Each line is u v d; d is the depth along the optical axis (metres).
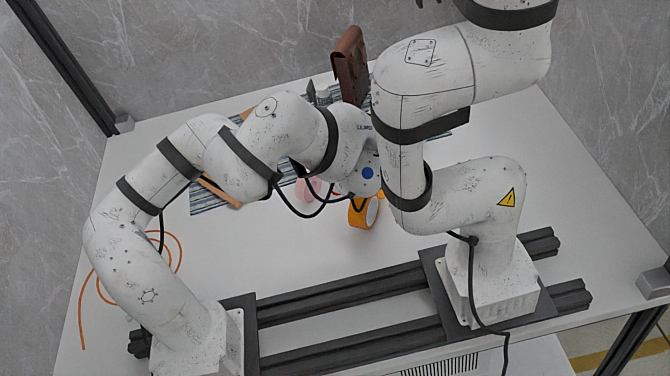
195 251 1.012
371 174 0.787
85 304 0.975
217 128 0.657
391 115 0.453
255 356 0.785
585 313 0.777
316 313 0.856
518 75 0.439
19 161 0.944
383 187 0.566
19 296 0.852
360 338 0.779
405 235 0.941
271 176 0.617
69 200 1.080
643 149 0.809
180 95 1.319
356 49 1.117
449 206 0.577
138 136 1.312
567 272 0.829
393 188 0.540
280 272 0.939
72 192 1.100
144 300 0.602
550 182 0.959
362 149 0.798
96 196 1.184
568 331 1.657
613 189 0.921
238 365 0.761
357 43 1.115
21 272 0.872
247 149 0.609
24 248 0.896
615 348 1.005
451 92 0.437
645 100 0.771
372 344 0.769
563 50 0.990
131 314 0.622
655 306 0.790
